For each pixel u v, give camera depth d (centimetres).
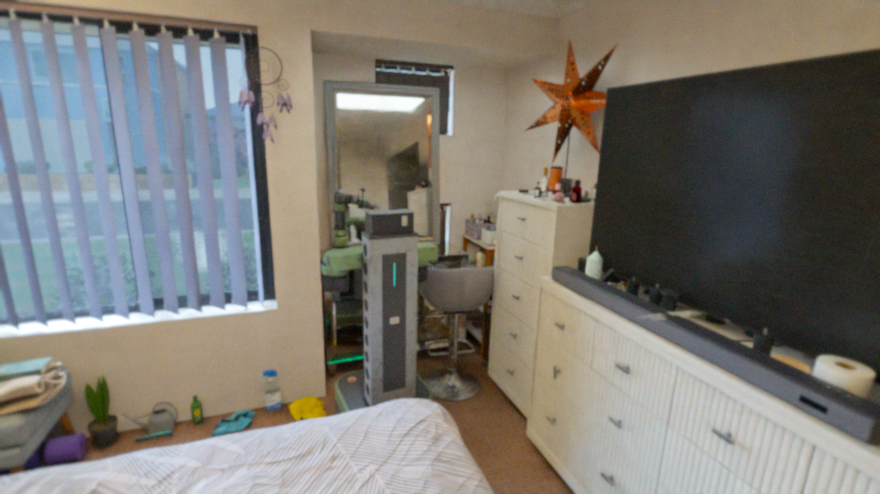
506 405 267.3
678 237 161.7
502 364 273.2
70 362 219.2
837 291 115.8
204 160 223.3
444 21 244.4
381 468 132.8
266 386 257.6
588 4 241.0
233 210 233.4
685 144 156.6
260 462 132.5
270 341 252.2
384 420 154.4
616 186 190.1
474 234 327.3
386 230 199.9
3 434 171.8
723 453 126.5
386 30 234.9
